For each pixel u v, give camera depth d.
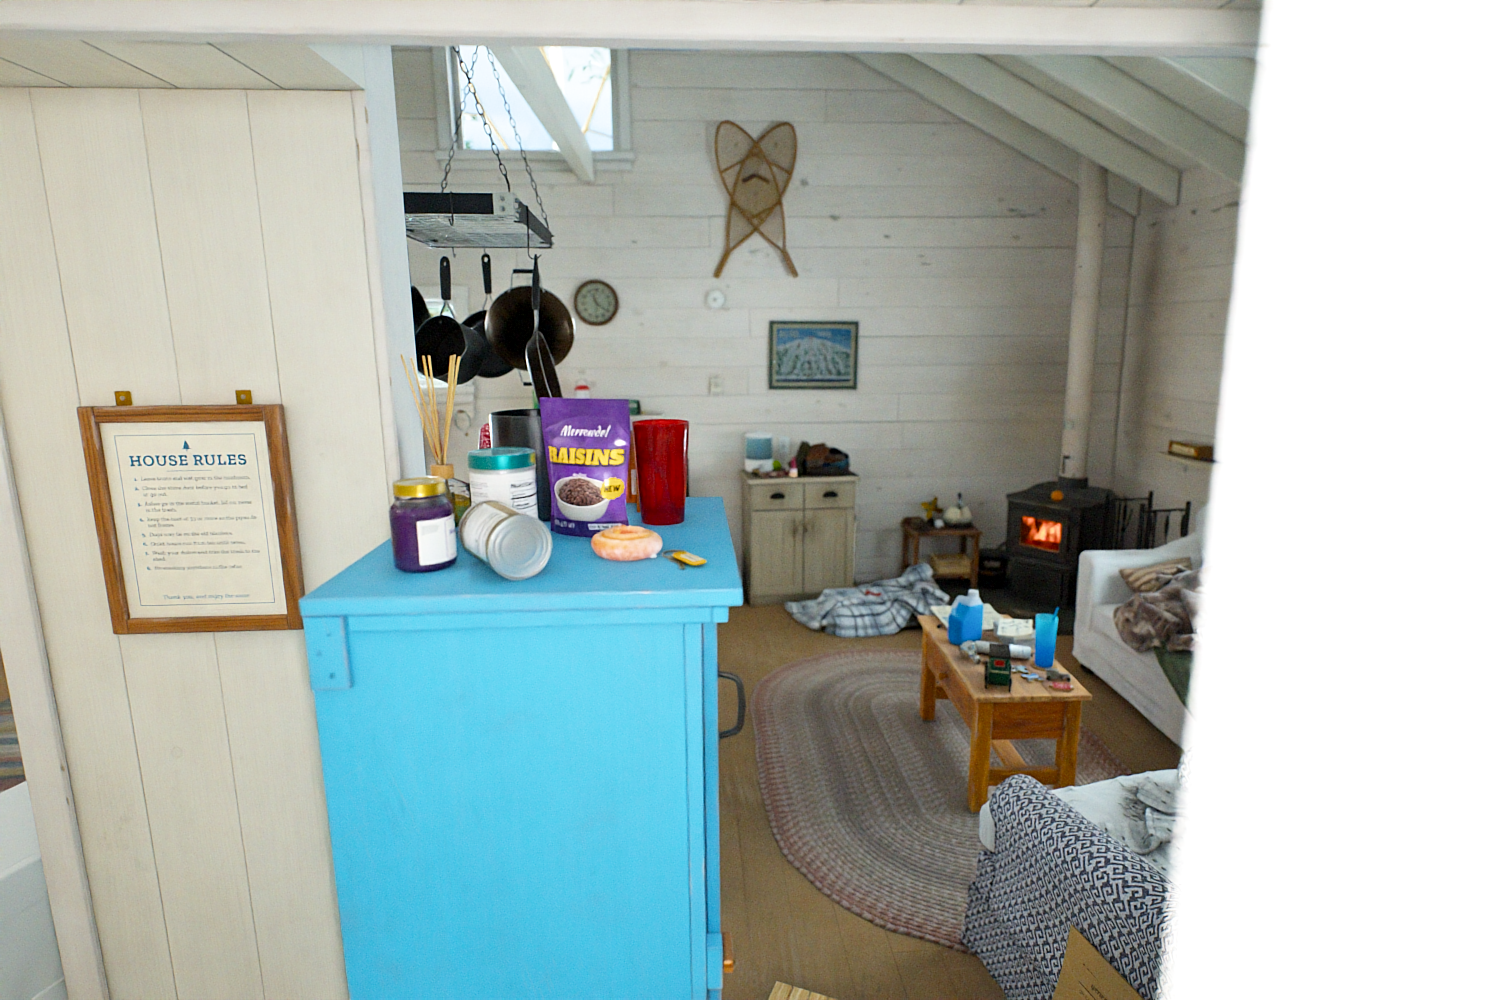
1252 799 0.174
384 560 1.008
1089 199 5.123
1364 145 0.142
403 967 0.963
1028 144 5.398
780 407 5.682
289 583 1.234
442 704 0.903
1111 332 5.722
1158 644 3.543
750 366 5.633
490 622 0.879
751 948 2.424
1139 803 2.358
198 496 1.208
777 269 5.499
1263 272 0.173
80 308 1.159
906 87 5.323
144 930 1.353
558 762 0.925
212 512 1.214
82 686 1.266
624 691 0.913
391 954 0.959
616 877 0.957
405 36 0.829
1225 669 0.188
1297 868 0.161
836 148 5.371
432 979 0.969
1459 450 0.126
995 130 5.368
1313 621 0.156
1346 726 0.148
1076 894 1.908
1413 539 0.134
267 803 1.322
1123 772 3.367
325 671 0.878
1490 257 0.120
